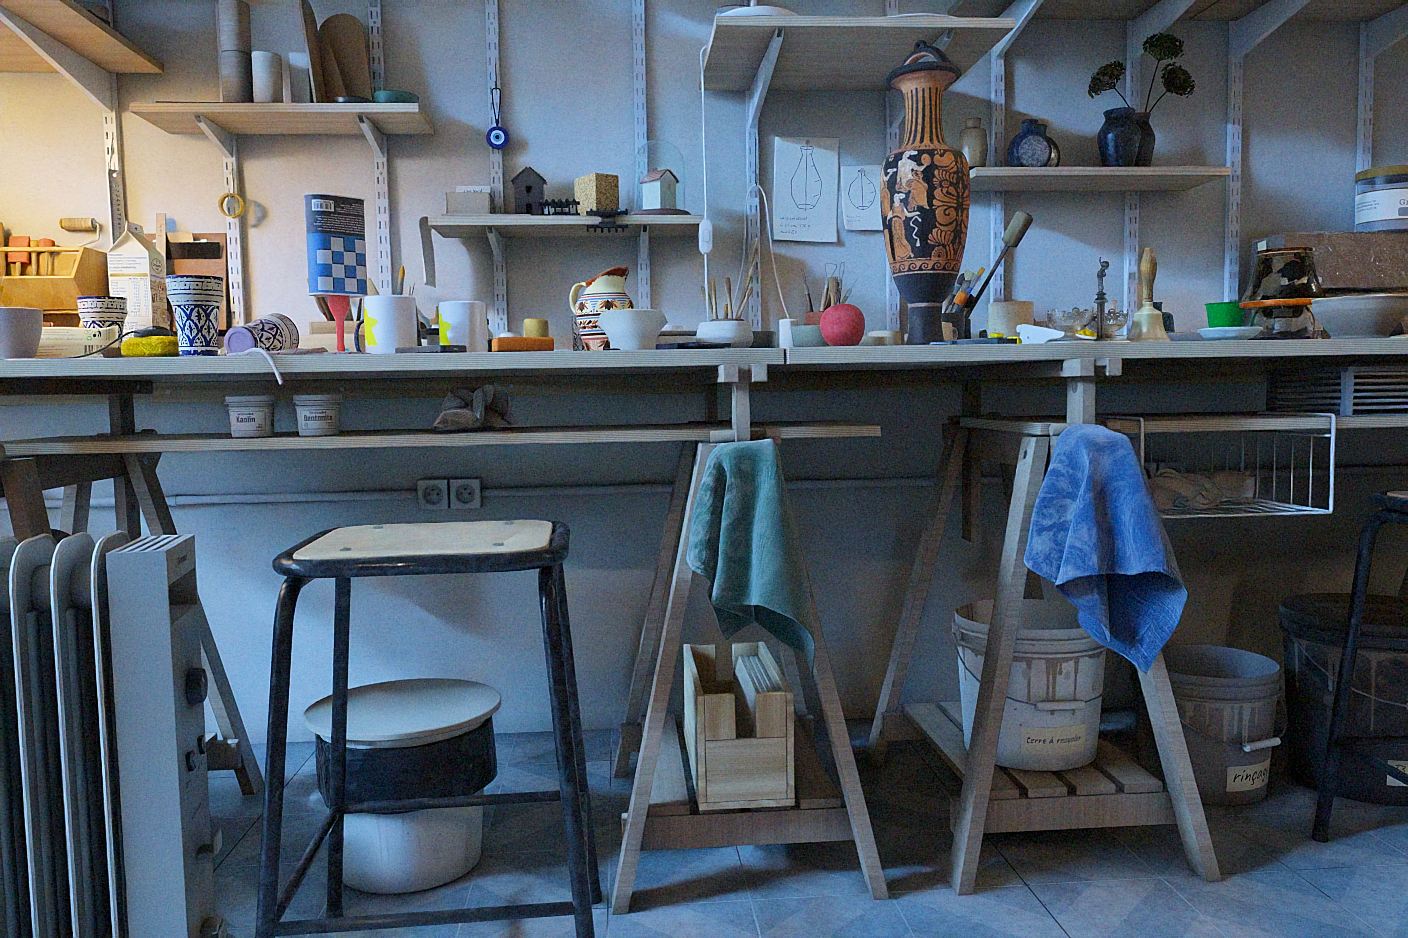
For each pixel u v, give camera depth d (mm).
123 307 1905
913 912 1605
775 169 2432
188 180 2336
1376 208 2396
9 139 2301
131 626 1171
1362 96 2514
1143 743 2078
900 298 2478
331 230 1782
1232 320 2307
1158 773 2042
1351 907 1596
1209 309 2334
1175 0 2269
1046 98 2470
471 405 1762
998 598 1722
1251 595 2600
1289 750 2133
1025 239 2491
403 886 1688
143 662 1176
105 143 2301
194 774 1265
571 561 2464
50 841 1197
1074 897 1642
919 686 2551
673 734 2029
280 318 1817
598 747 2370
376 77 2335
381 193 2354
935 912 1603
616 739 2422
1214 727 1963
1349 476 2597
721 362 1622
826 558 2510
